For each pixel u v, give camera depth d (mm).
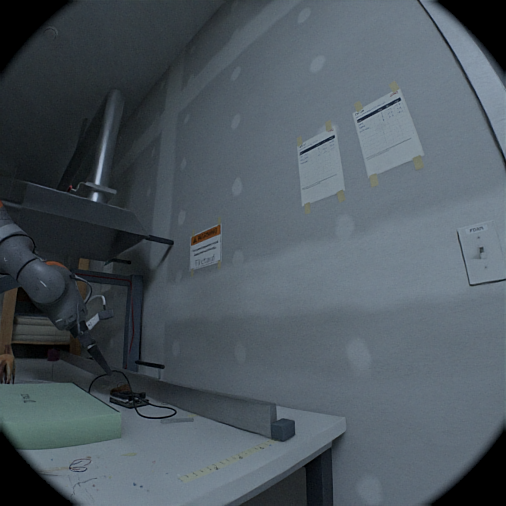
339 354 640
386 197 629
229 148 1128
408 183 597
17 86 1863
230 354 901
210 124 1282
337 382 629
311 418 588
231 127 1148
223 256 1023
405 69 638
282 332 769
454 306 491
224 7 1477
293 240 802
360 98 723
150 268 1450
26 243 689
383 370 562
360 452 554
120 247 1441
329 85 809
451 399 460
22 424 365
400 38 657
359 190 682
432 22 592
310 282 735
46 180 3283
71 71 1852
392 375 547
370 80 708
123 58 1817
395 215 607
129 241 1359
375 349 584
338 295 671
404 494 466
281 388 736
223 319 958
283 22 1037
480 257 468
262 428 498
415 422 494
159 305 1306
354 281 648
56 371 1266
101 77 1951
